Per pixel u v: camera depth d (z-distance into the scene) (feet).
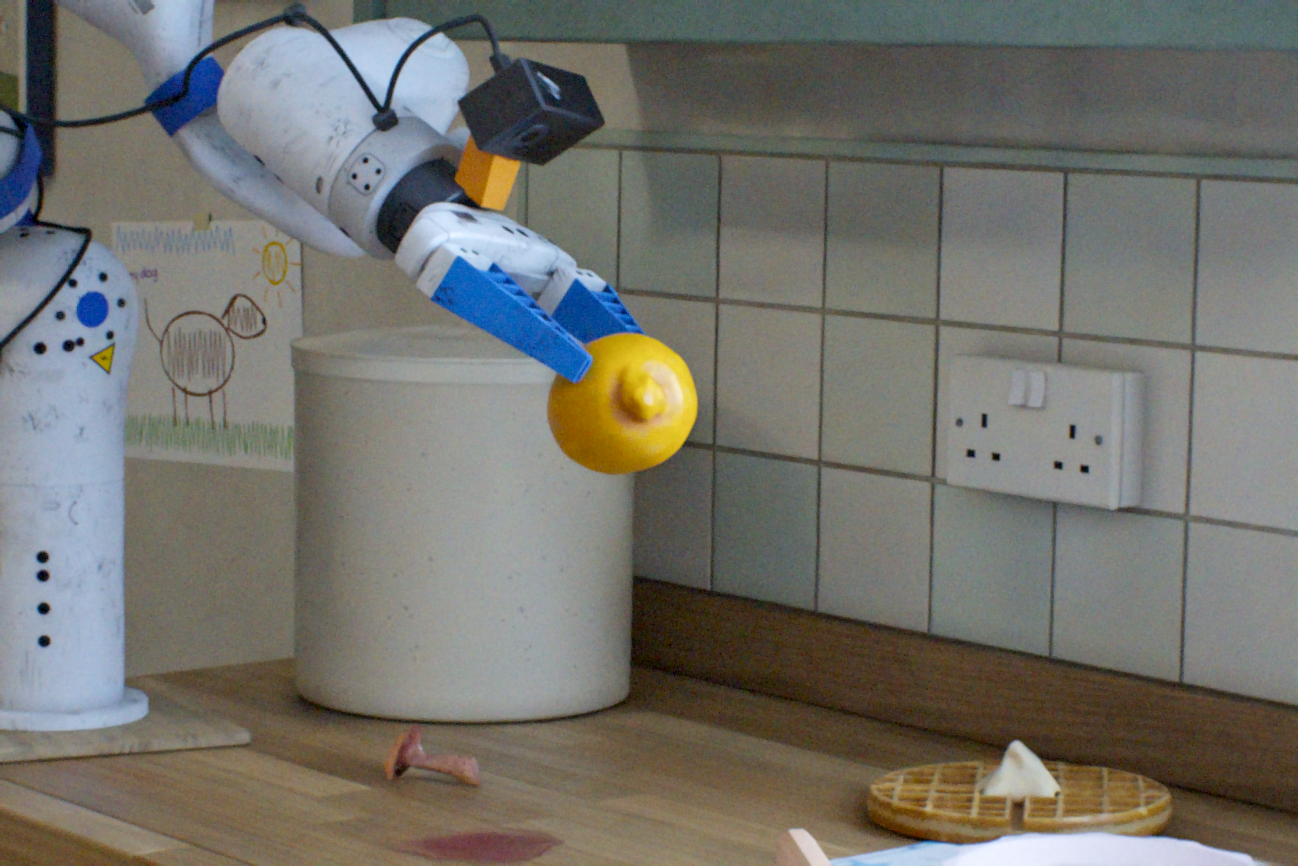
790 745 7.144
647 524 8.075
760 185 7.706
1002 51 7.135
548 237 8.305
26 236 7.019
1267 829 6.423
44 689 7.019
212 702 7.495
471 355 7.221
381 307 8.895
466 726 7.282
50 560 6.991
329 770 6.802
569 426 5.666
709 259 7.852
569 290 5.974
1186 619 6.803
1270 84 6.590
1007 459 7.034
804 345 7.624
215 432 9.529
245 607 9.468
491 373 7.206
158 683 7.547
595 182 8.154
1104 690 6.924
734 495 7.831
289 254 9.197
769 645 7.701
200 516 9.619
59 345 6.925
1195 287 6.749
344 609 7.355
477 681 7.287
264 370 9.323
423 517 7.248
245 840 6.177
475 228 5.792
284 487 9.286
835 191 7.516
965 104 7.226
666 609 7.971
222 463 9.509
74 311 6.921
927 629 7.377
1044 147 7.059
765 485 7.747
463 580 7.258
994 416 7.056
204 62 6.379
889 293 7.403
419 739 6.729
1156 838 6.113
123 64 9.806
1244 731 6.645
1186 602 6.800
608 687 7.487
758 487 7.766
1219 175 6.686
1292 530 6.589
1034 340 7.083
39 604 6.997
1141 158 6.821
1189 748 6.757
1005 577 7.185
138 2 6.216
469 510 7.241
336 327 9.057
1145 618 6.888
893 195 7.377
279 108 5.986
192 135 6.289
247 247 9.353
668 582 8.030
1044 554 7.095
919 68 7.325
